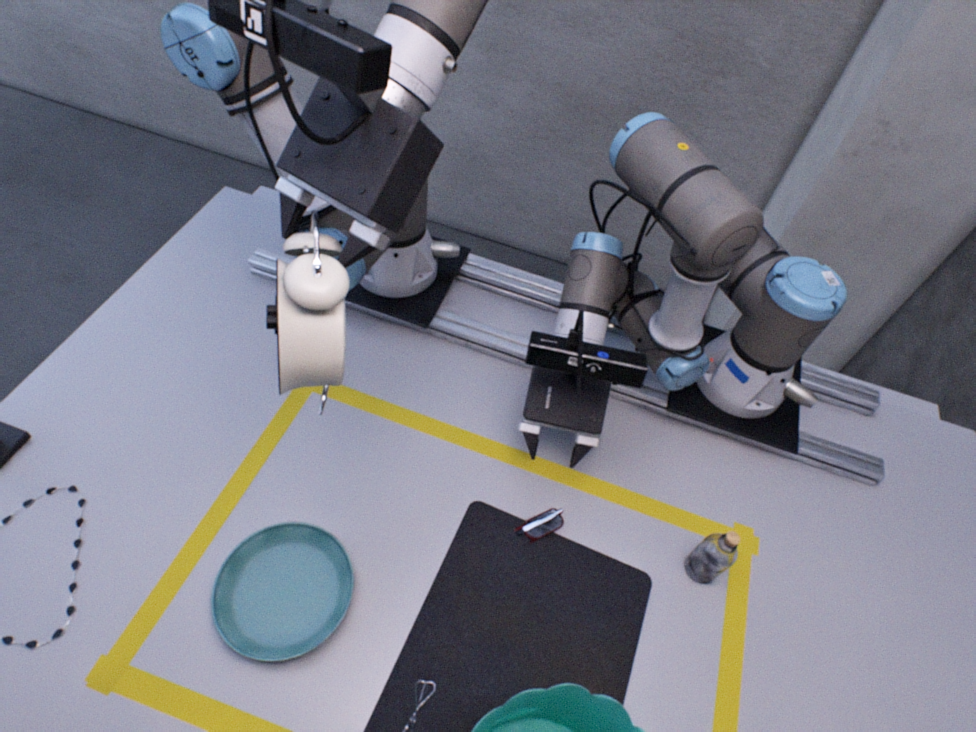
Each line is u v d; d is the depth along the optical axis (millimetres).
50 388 809
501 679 658
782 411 873
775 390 827
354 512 754
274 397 838
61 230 2074
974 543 823
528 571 730
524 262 2229
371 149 464
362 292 920
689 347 726
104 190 2212
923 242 1444
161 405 812
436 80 476
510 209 2142
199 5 574
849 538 807
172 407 812
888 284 1552
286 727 614
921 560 799
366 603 692
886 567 788
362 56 350
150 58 2164
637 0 1536
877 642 730
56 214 2116
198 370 850
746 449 872
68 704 606
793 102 1593
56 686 614
